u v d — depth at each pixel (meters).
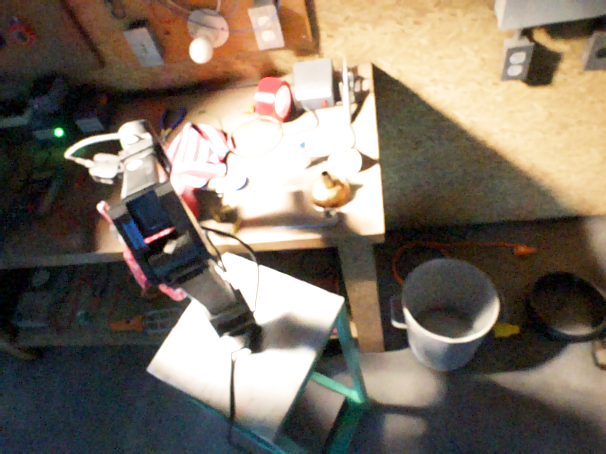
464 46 1.257
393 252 1.954
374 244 1.786
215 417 1.690
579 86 1.348
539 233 1.870
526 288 1.744
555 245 1.825
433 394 1.587
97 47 1.314
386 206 1.875
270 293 0.935
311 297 0.910
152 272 0.560
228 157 1.186
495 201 1.814
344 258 1.143
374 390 1.634
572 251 1.796
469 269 1.475
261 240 1.005
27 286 1.932
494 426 1.492
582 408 1.473
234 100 1.325
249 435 1.400
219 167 1.157
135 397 1.798
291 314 0.897
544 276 1.689
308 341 0.857
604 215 1.860
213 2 1.165
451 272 1.538
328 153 1.122
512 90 1.370
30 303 1.877
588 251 1.783
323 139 1.155
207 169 1.153
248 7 1.172
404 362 1.671
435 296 1.681
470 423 1.511
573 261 1.771
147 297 1.844
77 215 1.170
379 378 1.655
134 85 1.421
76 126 1.375
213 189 1.118
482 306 1.523
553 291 1.717
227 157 1.186
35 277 1.947
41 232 1.159
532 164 1.630
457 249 1.902
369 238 0.973
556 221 1.887
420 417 1.552
